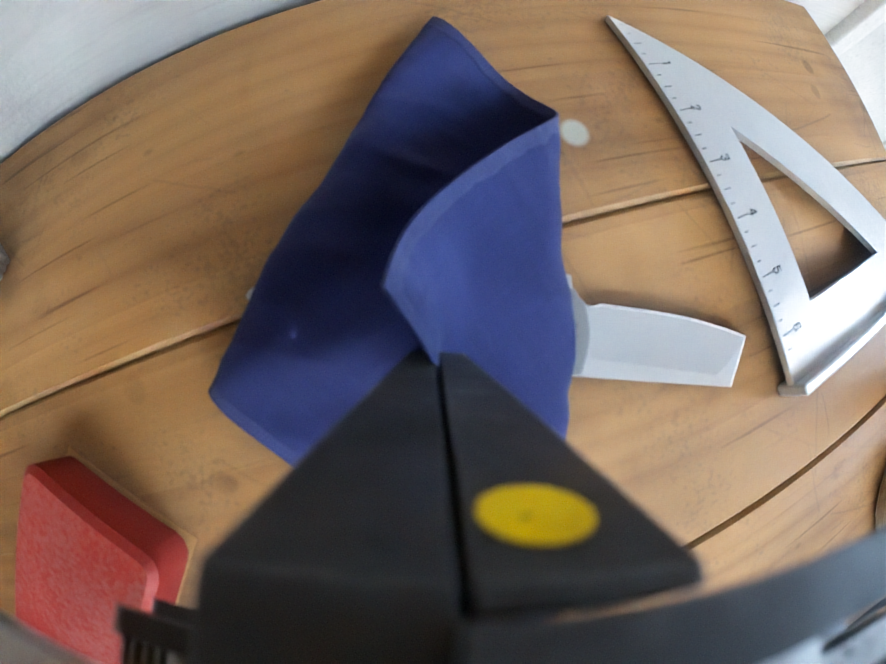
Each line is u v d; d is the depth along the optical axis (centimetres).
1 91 11.1
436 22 14.0
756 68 16.6
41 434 13.6
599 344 14.4
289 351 13.0
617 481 14.7
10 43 9.2
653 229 15.4
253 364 12.8
